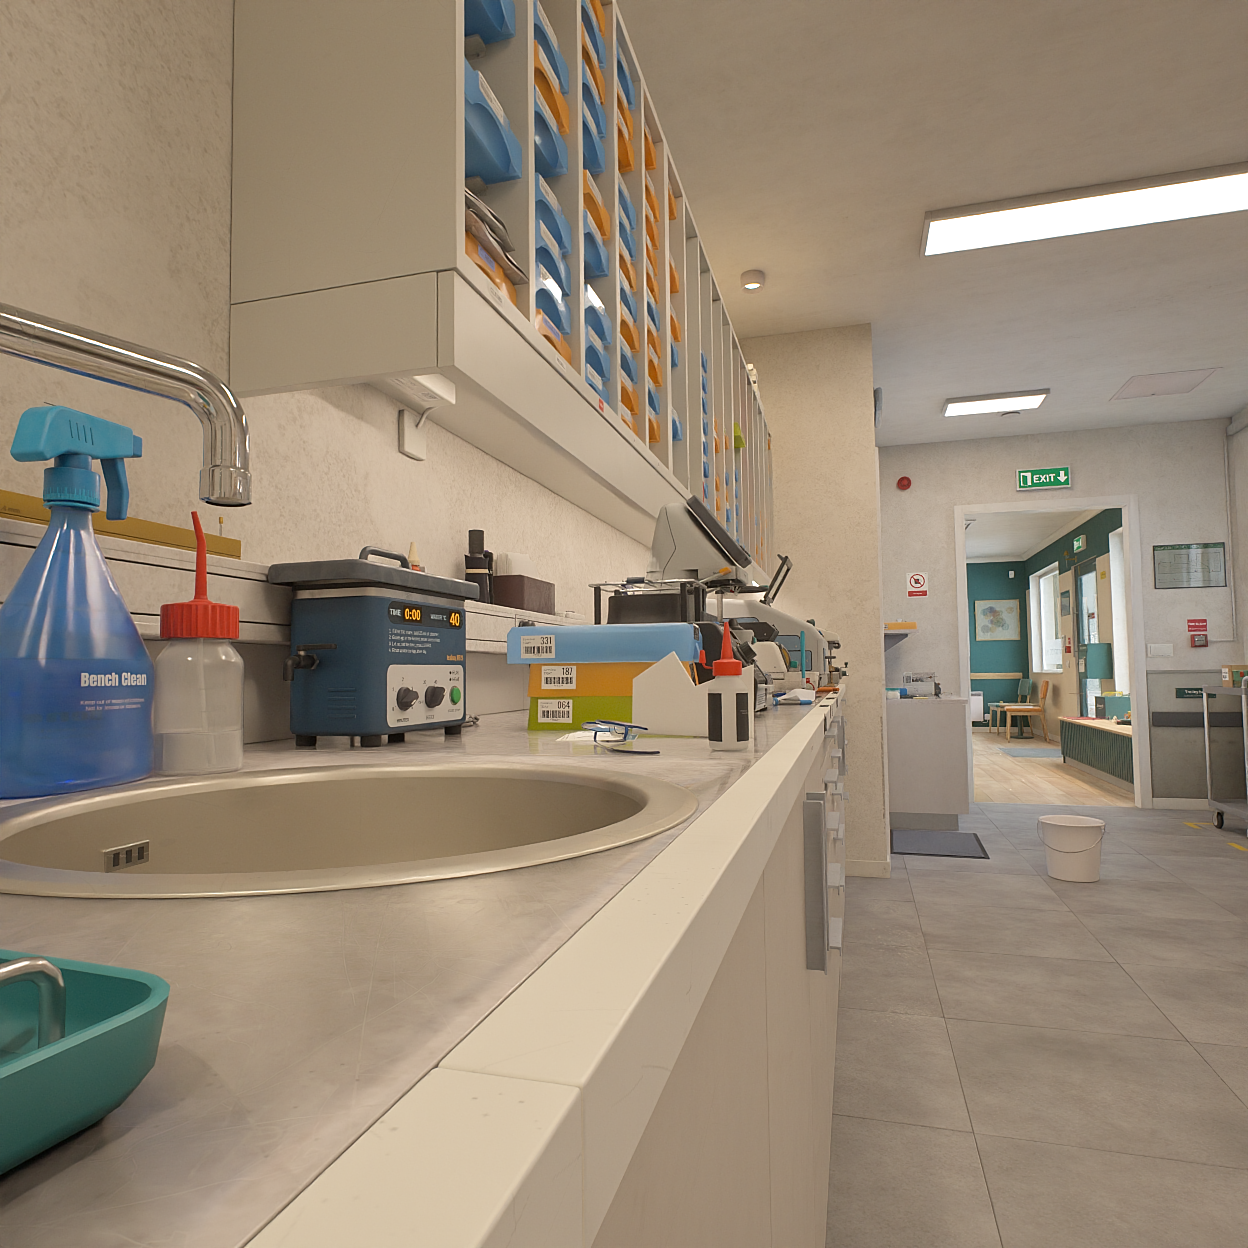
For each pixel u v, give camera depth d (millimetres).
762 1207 541
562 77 1193
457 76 837
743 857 353
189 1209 113
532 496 1747
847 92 2420
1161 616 5706
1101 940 2961
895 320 4009
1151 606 5726
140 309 788
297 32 893
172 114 833
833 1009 1864
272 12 903
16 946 225
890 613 6209
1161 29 2195
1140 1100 1868
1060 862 3798
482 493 1510
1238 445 5559
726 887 306
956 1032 2231
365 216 857
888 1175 1603
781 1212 656
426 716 913
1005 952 2847
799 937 921
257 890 275
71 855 472
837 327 4075
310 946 222
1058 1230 1441
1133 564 5759
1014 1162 1640
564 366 1130
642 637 1027
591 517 2140
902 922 3199
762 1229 538
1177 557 5693
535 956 212
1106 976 2617
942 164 2771
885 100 2456
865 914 3310
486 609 1356
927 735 5058
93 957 216
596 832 360
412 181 843
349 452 1112
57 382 703
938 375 4770
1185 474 5706
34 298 685
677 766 631
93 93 745
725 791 501
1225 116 2546
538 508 1779
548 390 1079
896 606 6199
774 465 4129
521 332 986
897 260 3420
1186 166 2799
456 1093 143
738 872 337
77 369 388
